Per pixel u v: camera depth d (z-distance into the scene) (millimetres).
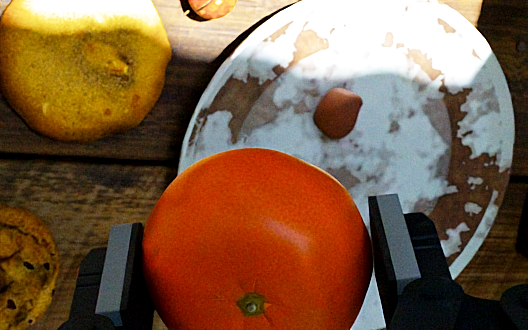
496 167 623
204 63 539
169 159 551
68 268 548
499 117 610
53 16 485
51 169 525
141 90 517
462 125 613
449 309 195
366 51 572
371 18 559
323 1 533
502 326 196
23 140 514
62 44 492
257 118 558
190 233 215
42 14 483
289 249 213
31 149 517
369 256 228
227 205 213
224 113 544
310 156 580
